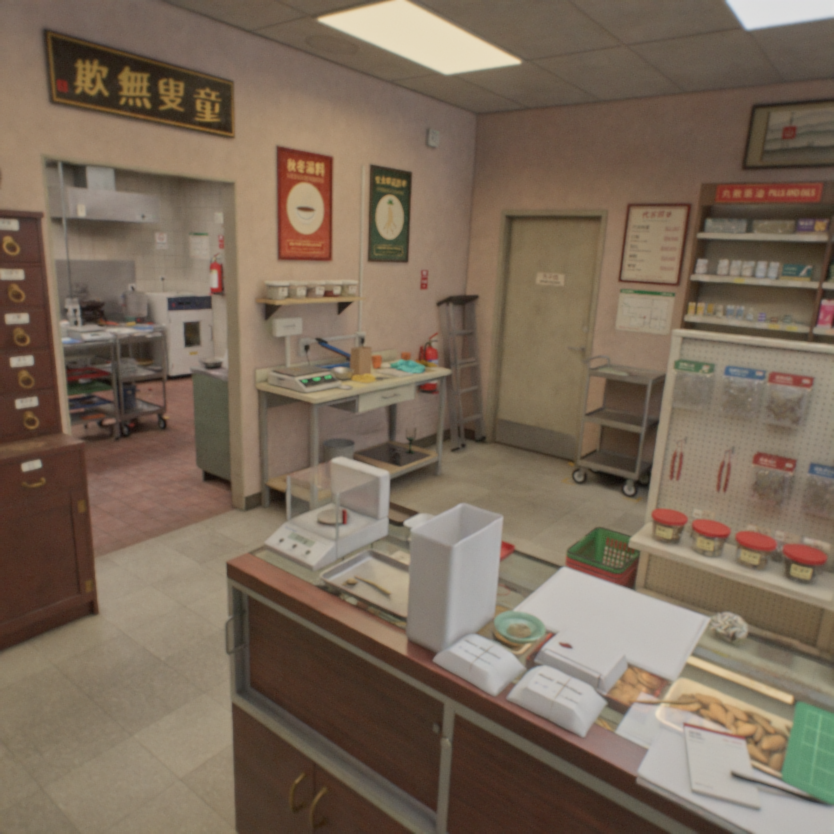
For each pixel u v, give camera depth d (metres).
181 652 2.779
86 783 2.094
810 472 2.634
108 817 1.976
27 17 2.760
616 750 1.068
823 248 4.137
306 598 1.481
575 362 5.428
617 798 1.048
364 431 5.099
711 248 4.540
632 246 4.880
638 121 4.701
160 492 4.508
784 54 3.571
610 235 4.974
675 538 2.890
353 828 1.502
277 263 4.088
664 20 3.149
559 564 3.730
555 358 5.535
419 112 4.890
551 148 5.138
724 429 2.872
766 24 3.108
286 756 1.622
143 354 8.275
